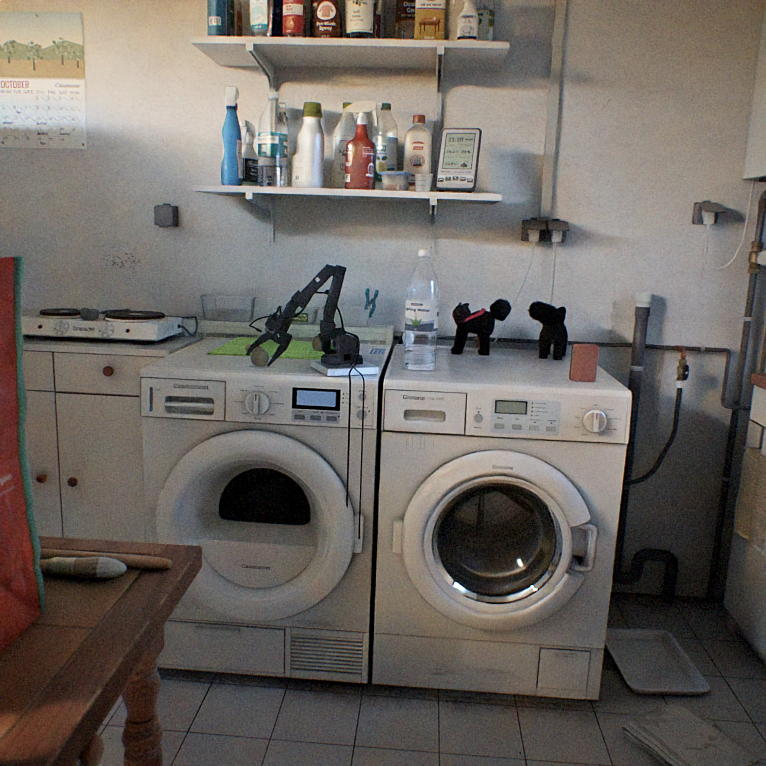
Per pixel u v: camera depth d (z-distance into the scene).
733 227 2.301
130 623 0.837
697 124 2.250
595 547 1.781
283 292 2.445
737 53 2.202
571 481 1.804
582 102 2.262
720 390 2.403
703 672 2.095
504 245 2.363
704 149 2.263
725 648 2.225
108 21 2.316
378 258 2.400
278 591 1.891
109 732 1.758
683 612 2.438
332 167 2.270
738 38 2.194
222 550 1.903
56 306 2.511
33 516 0.839
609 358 2.409
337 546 1.834
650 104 2.249
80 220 2.447
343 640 1.943
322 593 1.864
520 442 1.794
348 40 1.995
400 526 1.831
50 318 2.216
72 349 2.115
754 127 2.183
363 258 2.404
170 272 2.459
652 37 2.211
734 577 2.256
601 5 2.204
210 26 2.033
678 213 2.305
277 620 1.936
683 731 1.789
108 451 2.173
